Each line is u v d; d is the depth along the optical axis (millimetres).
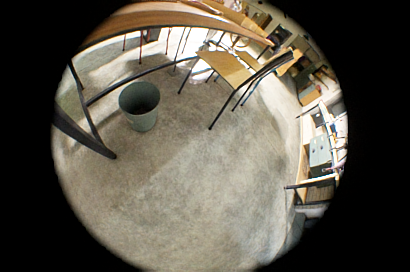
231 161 924
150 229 511
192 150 835
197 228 617
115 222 438
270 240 728
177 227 578
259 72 452
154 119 690
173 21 173
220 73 586
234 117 1135
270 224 812
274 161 1150
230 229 682
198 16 196
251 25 444
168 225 565
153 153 722
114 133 657
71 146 468
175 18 168
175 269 400
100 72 750
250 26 451
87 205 391
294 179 1224
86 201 399
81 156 492
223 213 724
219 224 676
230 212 744
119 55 908
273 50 5135
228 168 888
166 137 798
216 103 1112
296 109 2355
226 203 765
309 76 2986
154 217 558
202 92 1101
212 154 883
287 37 3838
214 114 1046
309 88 2503
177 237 544
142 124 617
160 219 566
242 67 752
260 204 865
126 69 877
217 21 250
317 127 1648
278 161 1183
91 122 477
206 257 519
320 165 757
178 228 577
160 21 154
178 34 1533
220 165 872
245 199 833
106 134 629
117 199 512
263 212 842
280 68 2367
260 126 1265
